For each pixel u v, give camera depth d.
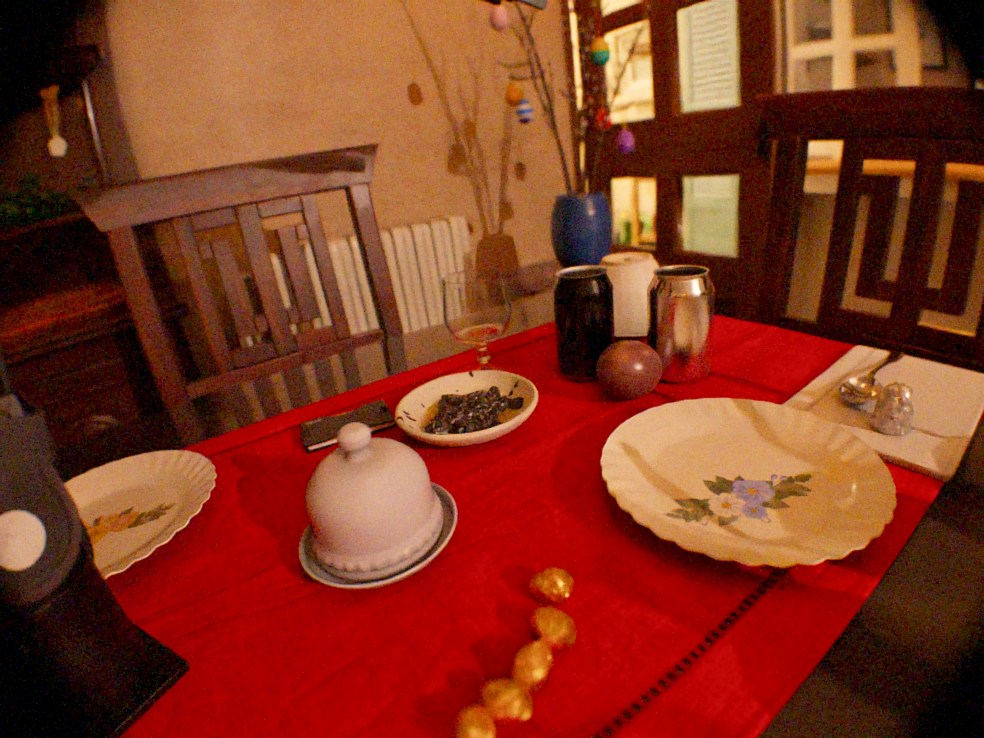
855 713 0.193
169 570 0.327
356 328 1.322
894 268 1.671
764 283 0.736
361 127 1.315
